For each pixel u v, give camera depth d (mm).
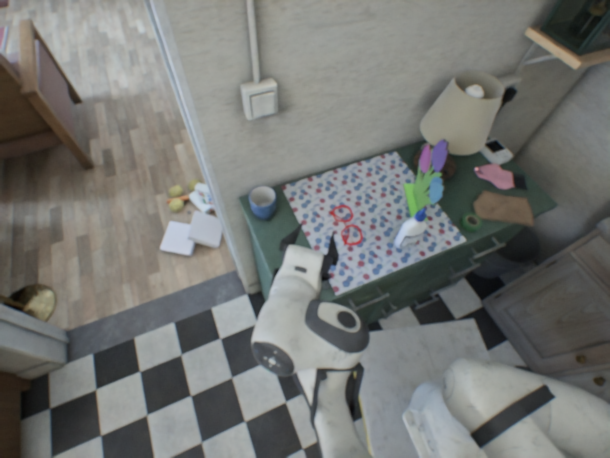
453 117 886
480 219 994
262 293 1749
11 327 1247
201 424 1418
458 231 987
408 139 1159
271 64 703
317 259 528
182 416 1432
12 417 1295
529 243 1707
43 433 1377
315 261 529
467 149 936
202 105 715
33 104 1705
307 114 864
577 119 1373
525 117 1390
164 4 535
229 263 1835
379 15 712
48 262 1795
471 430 466
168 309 1682
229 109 752
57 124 1841
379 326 1678
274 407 1466
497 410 441
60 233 1895
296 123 874
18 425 1310
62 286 1726
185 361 1553
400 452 734
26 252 1823
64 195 2041
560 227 1599
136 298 1707
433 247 954
